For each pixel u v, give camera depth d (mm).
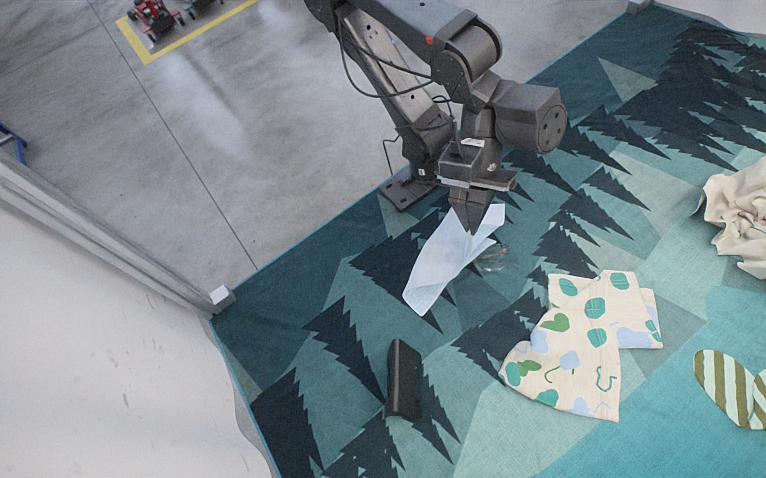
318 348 635
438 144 656
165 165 2326
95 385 375
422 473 516
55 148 2649
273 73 2616
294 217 1920
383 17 498
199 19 3245
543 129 451
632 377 528
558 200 693
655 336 534
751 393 491
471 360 579
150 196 2206
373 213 757
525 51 2237
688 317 553
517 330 589
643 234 630
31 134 2804
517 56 2228
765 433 470
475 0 2606
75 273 445
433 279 624
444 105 2132
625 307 569
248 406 607
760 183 585
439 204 738
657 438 488
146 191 2235
